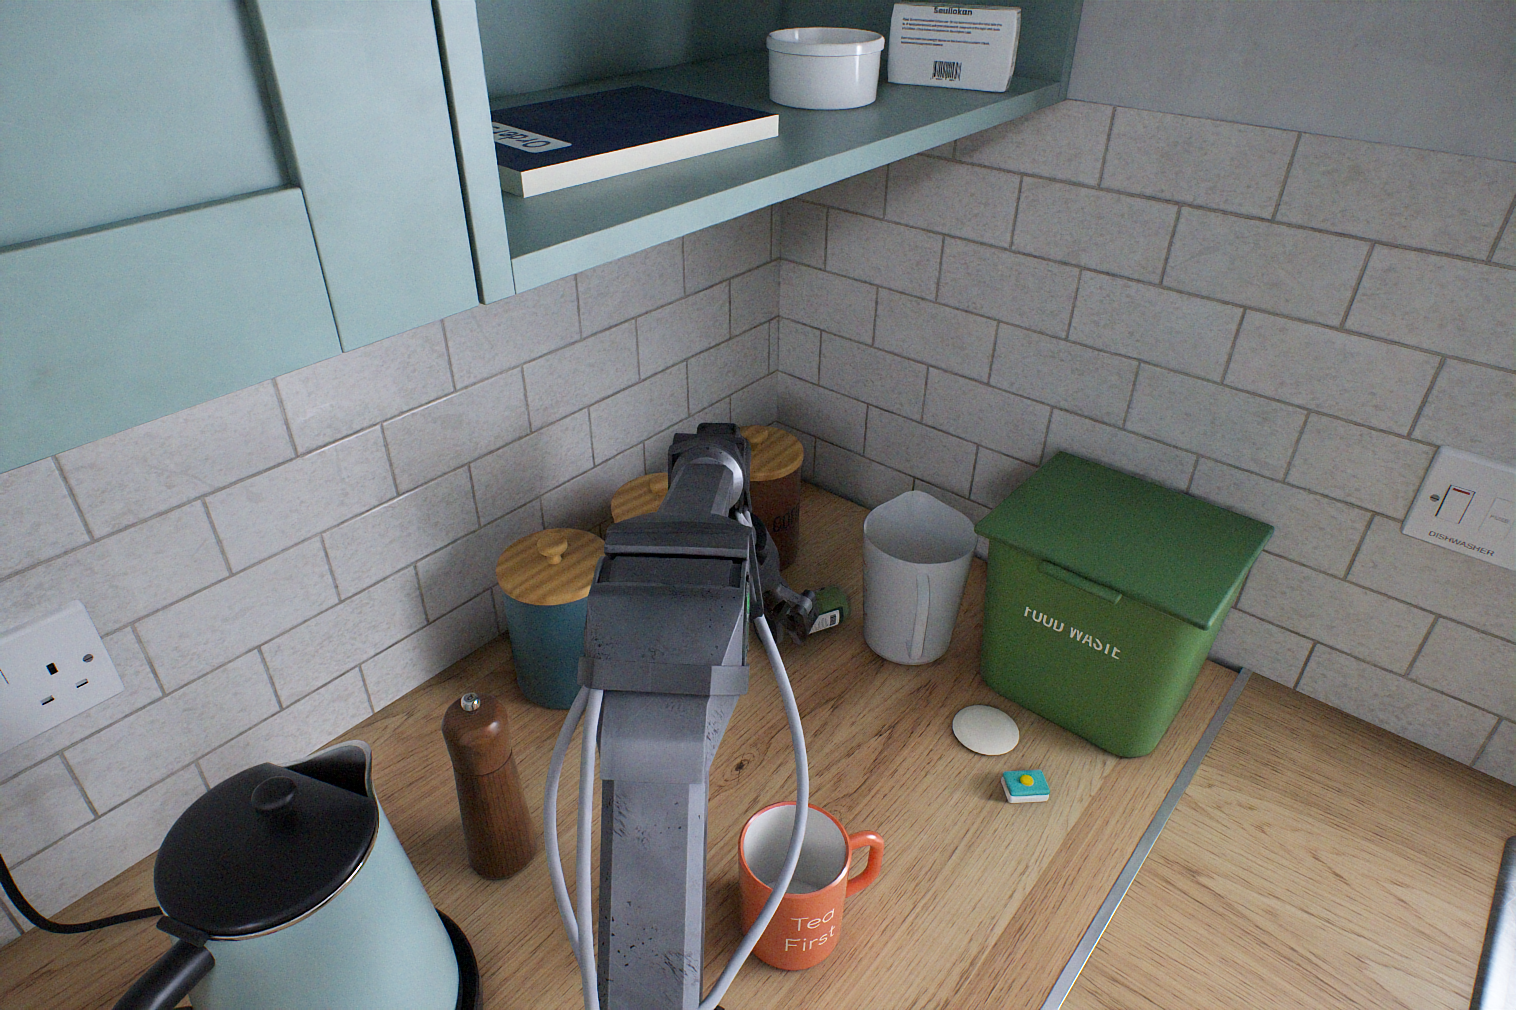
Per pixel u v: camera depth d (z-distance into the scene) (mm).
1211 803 831
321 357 393
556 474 989
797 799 523
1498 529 762
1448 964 710
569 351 939
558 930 731
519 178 528
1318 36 719
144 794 762
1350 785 848
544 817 521
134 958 711
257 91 345
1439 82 684
